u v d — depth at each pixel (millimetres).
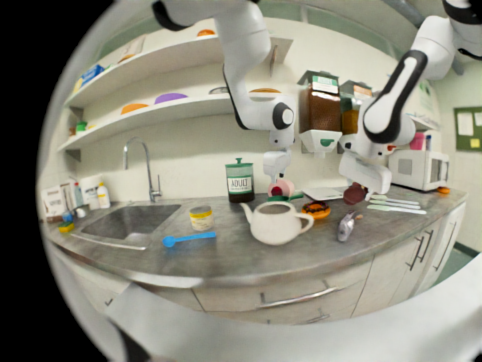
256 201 690
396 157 934
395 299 561
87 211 295
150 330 100
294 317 349
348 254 293
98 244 178
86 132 261
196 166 721
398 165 924
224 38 195
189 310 184
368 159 1003
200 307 263
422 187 736
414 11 333
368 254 308
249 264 270
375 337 135
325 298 361
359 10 627
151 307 151
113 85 361
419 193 717
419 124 842
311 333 169
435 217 407
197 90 637
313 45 742
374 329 152
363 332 152
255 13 165
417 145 802
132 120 425
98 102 367
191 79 609
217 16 139
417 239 424
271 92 565
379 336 134
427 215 421
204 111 607
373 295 448
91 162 438
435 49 132
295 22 668
